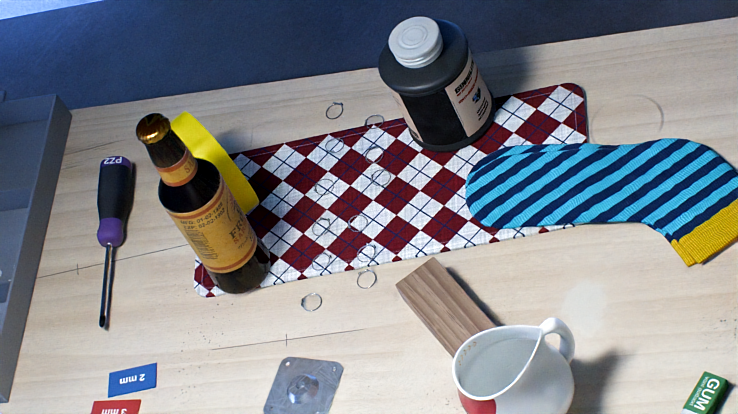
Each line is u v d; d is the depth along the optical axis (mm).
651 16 3051
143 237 2048
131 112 2161
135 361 1955
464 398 1711
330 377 1862
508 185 1915
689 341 1761
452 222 1921
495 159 1944
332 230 1964
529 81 2000
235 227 1891
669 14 3041
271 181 2029
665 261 1819
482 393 1775
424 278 1862
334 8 3287
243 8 3359
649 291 1805
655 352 1765
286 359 1892
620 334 1789
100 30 3444
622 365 1769
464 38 1919
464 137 1961
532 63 2013
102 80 3369
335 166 2012
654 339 1774
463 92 1924
